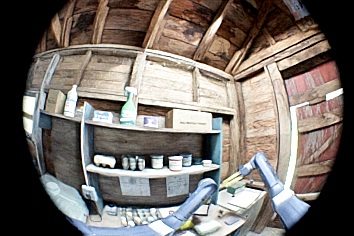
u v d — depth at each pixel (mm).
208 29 1016
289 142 664
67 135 494
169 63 1144
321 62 275
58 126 449
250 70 1206
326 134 267
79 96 636
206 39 1037
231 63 1377
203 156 1000
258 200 584
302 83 623
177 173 644
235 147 1235
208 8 836
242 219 388
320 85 363
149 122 710
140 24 840
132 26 827
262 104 1121
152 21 655
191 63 1186
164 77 1109
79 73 635
